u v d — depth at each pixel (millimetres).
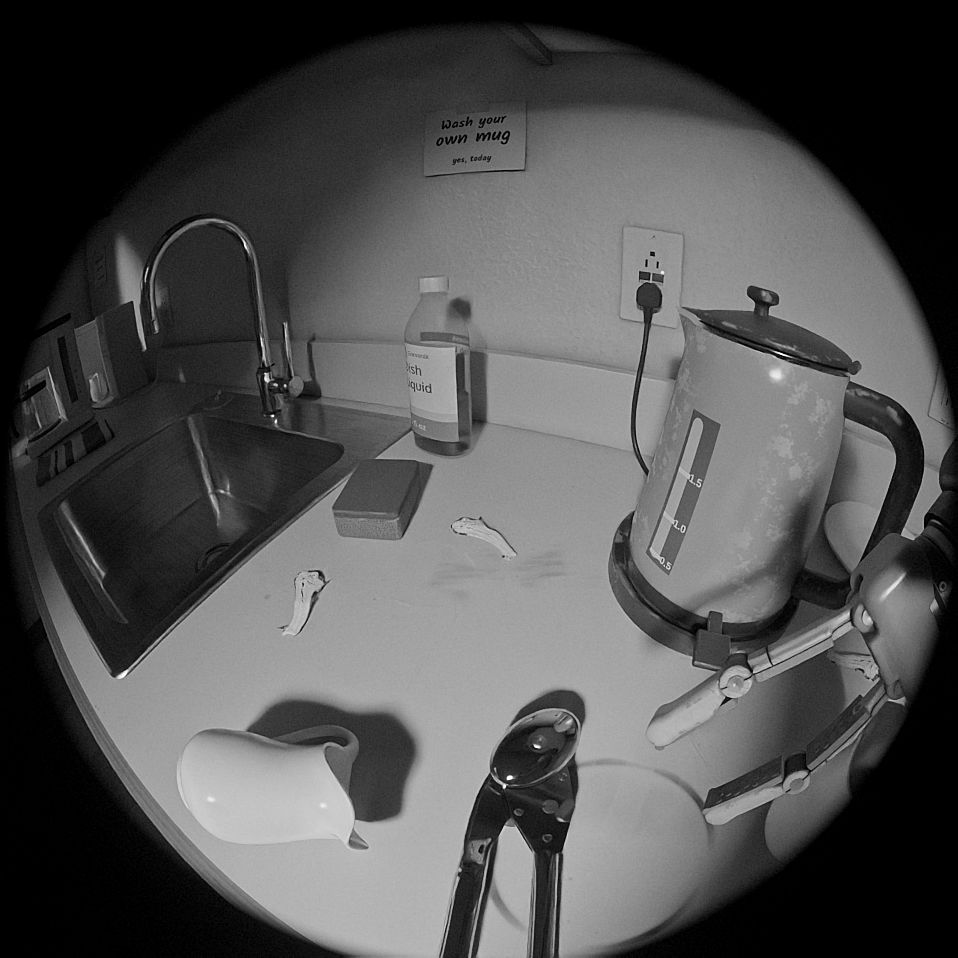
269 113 441
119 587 535
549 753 195
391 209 493
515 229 450
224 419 665
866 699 87
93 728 185
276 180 523
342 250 560
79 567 333
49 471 521
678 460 254
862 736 113
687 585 264
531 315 506
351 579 349
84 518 508
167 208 652
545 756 193
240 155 511
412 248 517
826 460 196
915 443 143
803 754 104
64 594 296
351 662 280
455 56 317
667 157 322
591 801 193
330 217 534
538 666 278
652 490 290
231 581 341
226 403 714
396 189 473
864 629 87
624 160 346
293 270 616
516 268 479
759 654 115
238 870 137
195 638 283
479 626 309
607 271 435
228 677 257
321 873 149
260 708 240
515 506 432
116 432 680
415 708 251
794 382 179
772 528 218
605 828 177
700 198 335
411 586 343
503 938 121
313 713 242
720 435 220
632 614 302
